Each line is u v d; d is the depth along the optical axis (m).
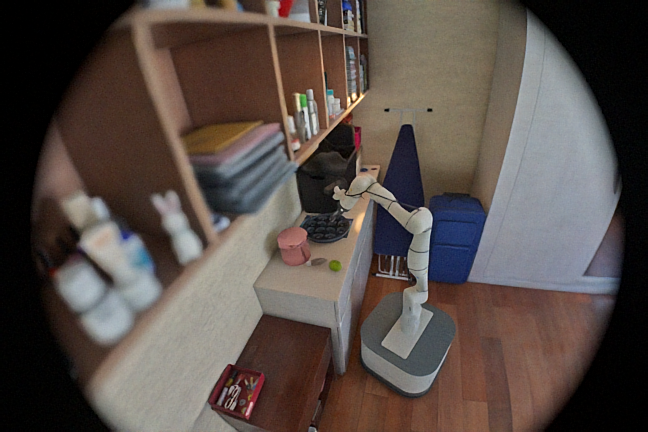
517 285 1.933
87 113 0.377
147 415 0.682
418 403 1.366
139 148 0.390
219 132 0.647
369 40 1.770
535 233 1.662
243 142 0.572
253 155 0.575
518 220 1.649
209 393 0.973
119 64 0.308
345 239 1.460
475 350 1.575
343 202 1.307
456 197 1.802
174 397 0.795
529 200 1.550
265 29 0.573
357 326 1.823
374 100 2.012
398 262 2.093
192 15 0.356
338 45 1.193
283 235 1.306
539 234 1.657
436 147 2.087
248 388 1.024
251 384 1.040
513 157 1.420
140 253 0.394
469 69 1.694
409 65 1.796
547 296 1.821
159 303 0.367
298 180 1.604
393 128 2.099
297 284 1.214
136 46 0.287
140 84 0.320
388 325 1.476
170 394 0.778
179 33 0.463
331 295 1.143
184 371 0.841
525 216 1.618
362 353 1.521
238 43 0.607
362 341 1.438
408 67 1.806
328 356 1.273
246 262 1.174
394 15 1.630
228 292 1.063
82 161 0.455
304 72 0.961
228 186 0.528
